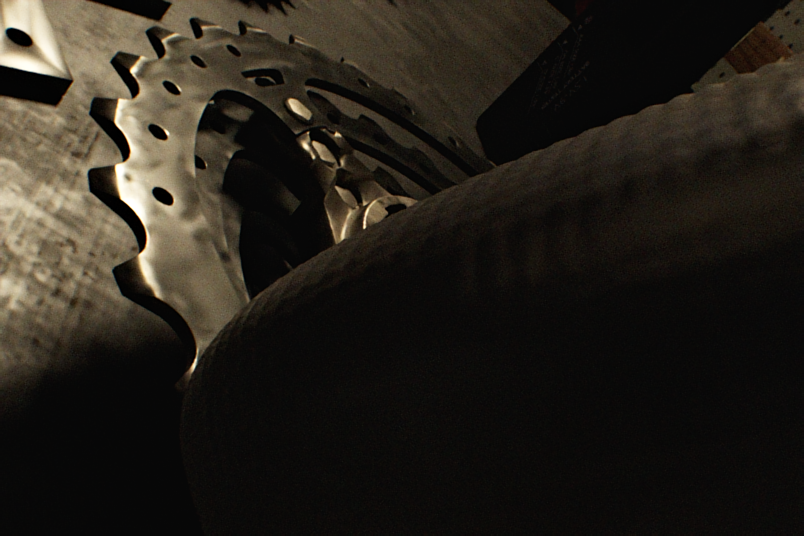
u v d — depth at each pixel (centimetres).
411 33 33.8
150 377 12.0
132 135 8.9
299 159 11.6
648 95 26.6
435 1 40.9
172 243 8.2
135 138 8.9
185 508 10.9
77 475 10.0
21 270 11.6
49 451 10.0
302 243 11.6
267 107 11.6
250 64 12.1
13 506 9.1
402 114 15.1
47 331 11.2
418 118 15.5
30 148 13.4
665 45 25.4
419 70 31.0
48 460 9.9
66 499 9.7
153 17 19.4
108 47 17.1
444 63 34.1
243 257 11.5
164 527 10.4
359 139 14.3
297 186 11.7
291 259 12.5
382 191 13.0
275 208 12.0
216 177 10.5
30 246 12.0
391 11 34.0
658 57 25.7
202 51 11.4
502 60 42.1
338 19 28.6
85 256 12.7
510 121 29.4
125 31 18.1
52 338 11.2
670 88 26.5
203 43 11.6
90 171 8.1
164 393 12.0
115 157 14.8
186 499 11.0
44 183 13.1
